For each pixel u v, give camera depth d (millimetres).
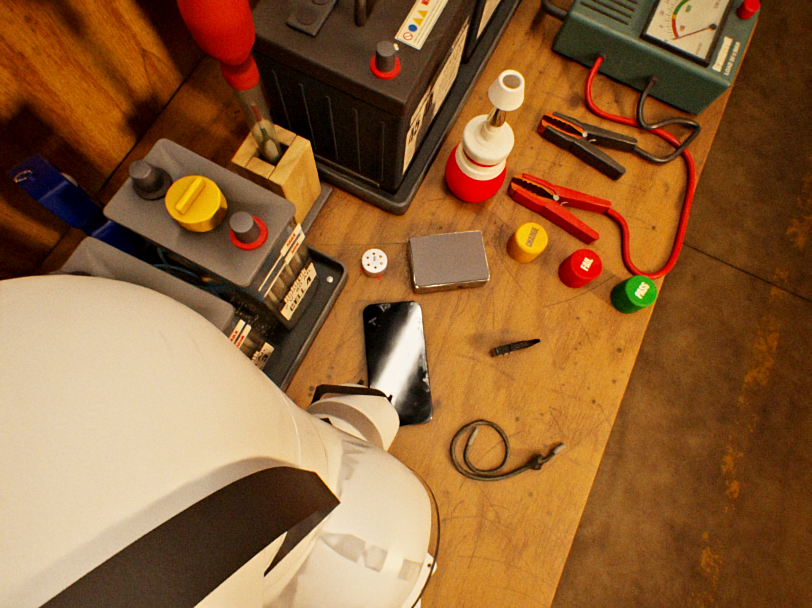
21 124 421
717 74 574
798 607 1325
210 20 278
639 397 1438
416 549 176
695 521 1358
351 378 503
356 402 361
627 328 549
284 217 335
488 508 482
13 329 67
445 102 595
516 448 501
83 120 475
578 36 601
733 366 1494
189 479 64
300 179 470
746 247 1612
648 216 591
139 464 60
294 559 146
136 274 314
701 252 1595
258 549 61
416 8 419
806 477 1423
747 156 1710
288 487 77
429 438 495
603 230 579
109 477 57
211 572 55
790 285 1588
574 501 492
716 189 1662
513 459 497
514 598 463
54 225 500
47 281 79
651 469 1384
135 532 56
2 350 64
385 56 378
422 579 454
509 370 522
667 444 1408
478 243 527
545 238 528
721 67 577
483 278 517
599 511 1339
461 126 599
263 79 455
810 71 1835
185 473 64
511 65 631
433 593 457
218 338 91
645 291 523
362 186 559
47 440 57
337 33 404
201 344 83
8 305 71
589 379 528
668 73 592
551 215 563
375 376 498
